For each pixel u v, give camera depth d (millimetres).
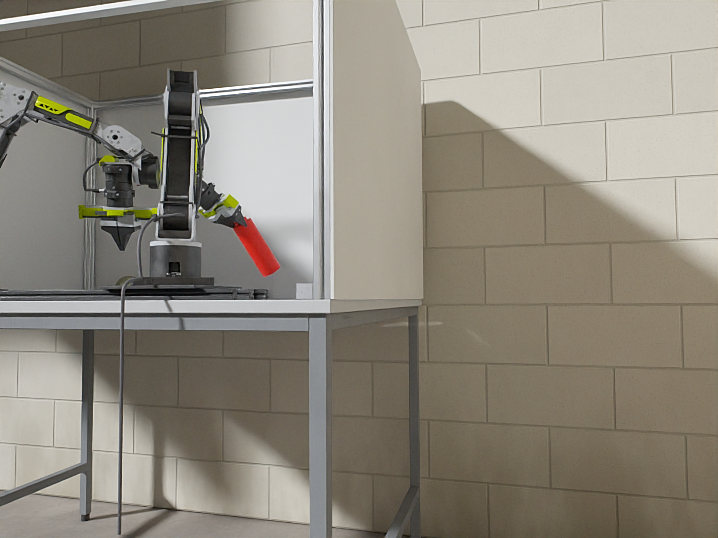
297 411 2182
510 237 1991
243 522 2181
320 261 946
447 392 2028
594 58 1941
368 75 1203
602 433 1881
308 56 2236
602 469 1876
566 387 1918
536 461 1934
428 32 2106
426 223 2076
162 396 2350
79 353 2474
